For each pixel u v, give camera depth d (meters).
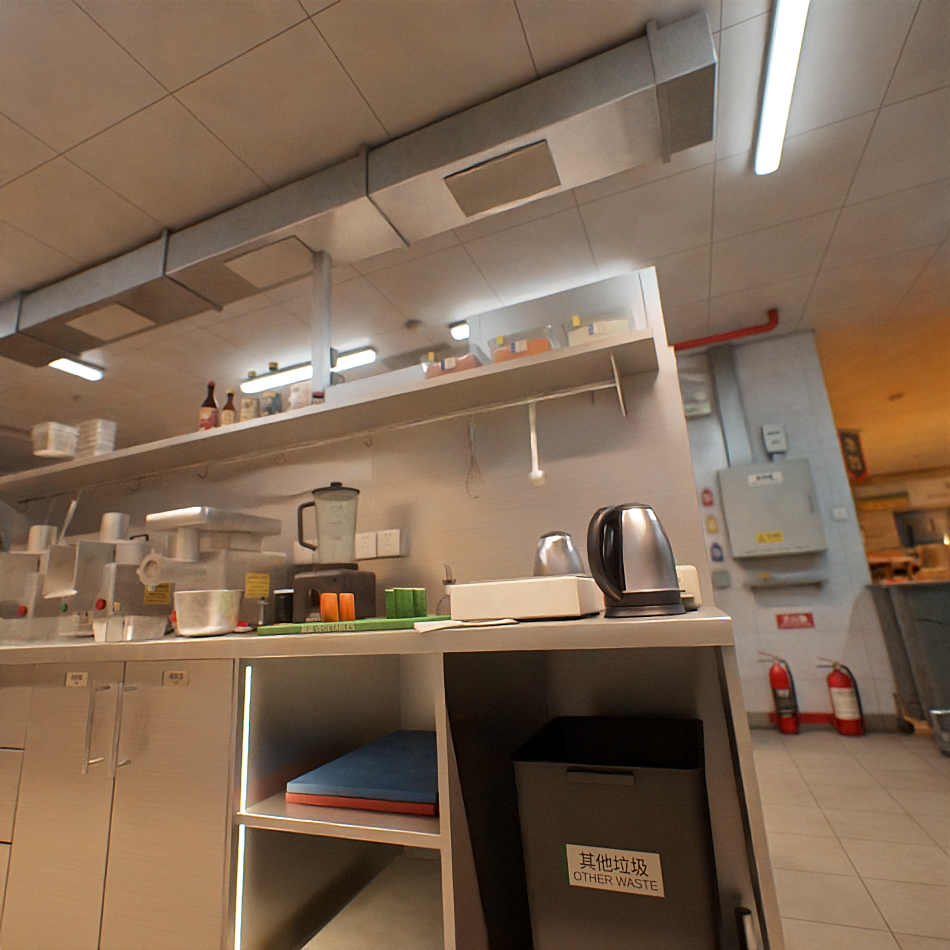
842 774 2.580
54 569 1.823
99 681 1.321
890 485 9.943
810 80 1.976
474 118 1.956
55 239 2.555
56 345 3.040
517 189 2.078
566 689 1.570
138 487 2.360
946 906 1.494
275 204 2.279
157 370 3.931
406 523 1.906
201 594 1.346
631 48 1.760
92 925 1.177
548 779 0.994
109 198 2.330
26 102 1.886
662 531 1.072
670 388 1.647
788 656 3.543
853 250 2.999
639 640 0.853
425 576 1.835
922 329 3.995
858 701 3.271
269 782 1.205
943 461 9.297
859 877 1.668
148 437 5.322
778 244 2.908
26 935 1.244
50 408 4.491
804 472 3.579
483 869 1.026
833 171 2.418
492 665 1.220
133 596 1.858
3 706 1.440
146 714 1.241
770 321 3.574
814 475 3.698
